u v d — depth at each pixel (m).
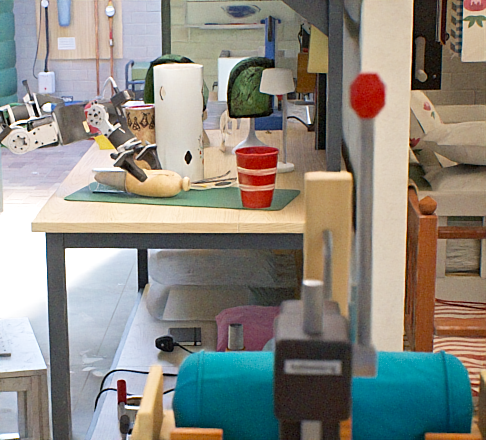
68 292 5.704
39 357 3.350
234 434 1.565
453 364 1.561
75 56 10.250
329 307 1.319
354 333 1.689
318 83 3.742
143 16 10.129
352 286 1.668
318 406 1.233
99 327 5.203
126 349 4.255
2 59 9.730
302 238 2.931
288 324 1.268
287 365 1.226
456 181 4.284
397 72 2.755
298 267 5.070
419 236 2.853
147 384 1.645
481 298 4.208
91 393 4.481
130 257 6.264
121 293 5.681
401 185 2.811
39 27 10.144
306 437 1.267
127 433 3.306
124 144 3.176
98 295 5.646
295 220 2.925
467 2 2.851
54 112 3.180
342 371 1.221
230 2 6.572
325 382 1.226
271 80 3.417
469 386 1.552
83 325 5.234
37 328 5.212
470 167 4.376
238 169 3.026
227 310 4.331
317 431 1.265
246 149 3.074
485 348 3.321
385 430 1.537
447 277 4.219
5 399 4.447
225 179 3.283
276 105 4.261
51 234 2.995
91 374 4.668
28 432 3.735
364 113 1.226
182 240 2.966
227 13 6.587
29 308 5.484
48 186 7.998
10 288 5.792
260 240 2.944
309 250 1.438
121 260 6.214
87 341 5.034
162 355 4.187
